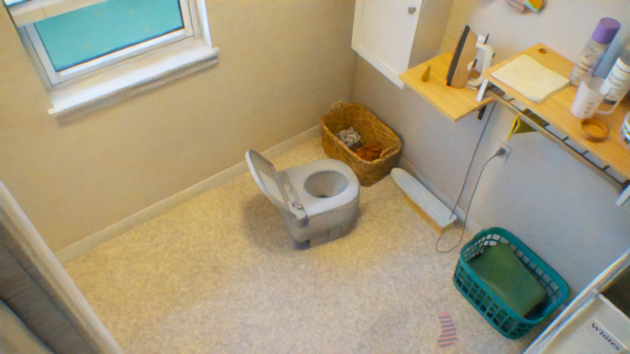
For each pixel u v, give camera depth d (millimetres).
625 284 1949
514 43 2000
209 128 2593
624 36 1638
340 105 3161
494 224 2586
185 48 2259
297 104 2897
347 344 2349
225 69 2397
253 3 2243
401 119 2852
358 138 3085
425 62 2248
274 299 2482
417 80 2165
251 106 2675
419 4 2054
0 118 1888
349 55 2890
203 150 2674
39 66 1946
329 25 2628
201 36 2304
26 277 495
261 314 2430
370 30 2408
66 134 2105
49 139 2072
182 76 2250
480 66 2198
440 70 2215
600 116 1640
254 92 2619
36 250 515
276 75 2635
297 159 3080
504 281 2463
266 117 2807
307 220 2511
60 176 2227
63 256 2543
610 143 1562
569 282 2328
